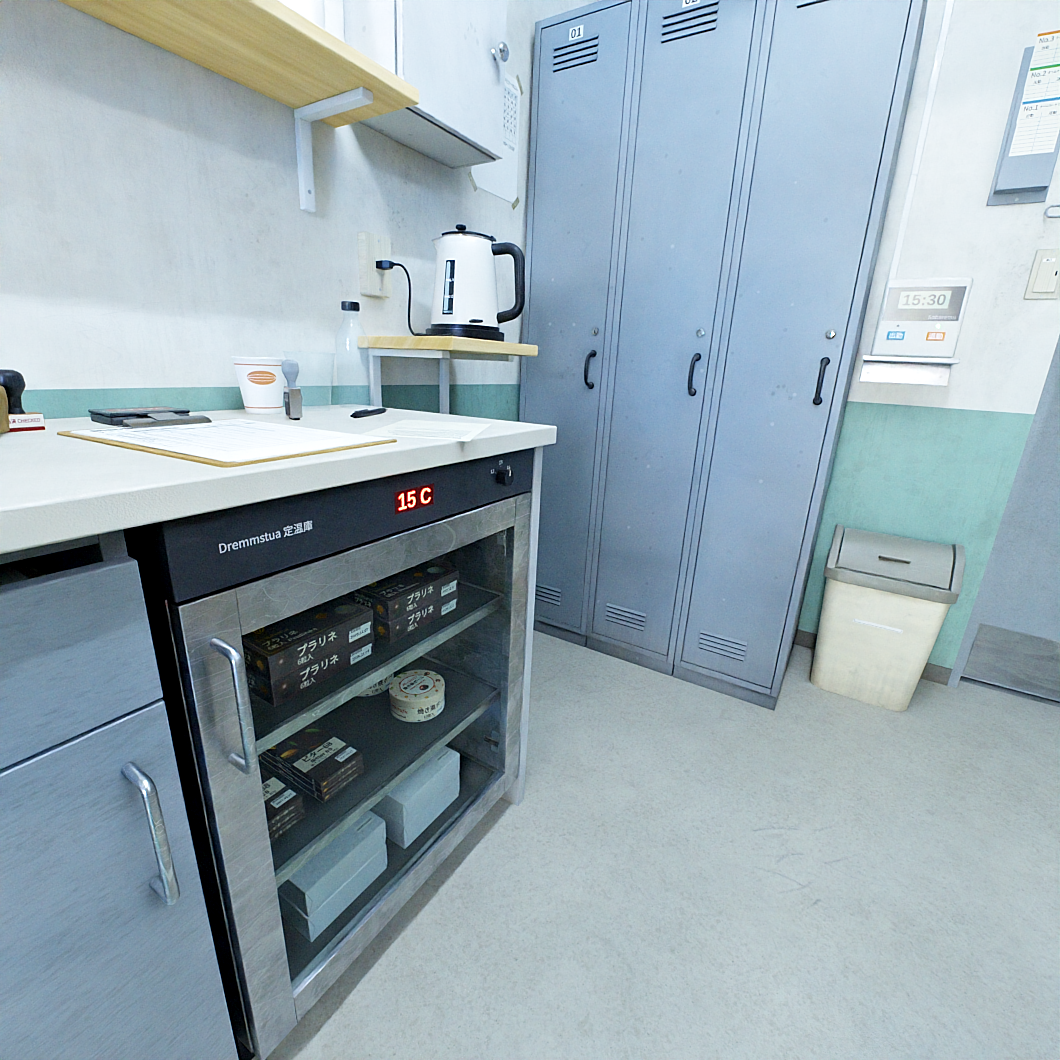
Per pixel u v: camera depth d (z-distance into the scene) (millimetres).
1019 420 1419
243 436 609
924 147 1393
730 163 1233
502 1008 767
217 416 830
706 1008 777
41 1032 413
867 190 1111
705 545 1478
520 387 1716
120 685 417
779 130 1168
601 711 1459
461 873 973
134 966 470
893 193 1449
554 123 1428
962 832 1105
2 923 378
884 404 1574
